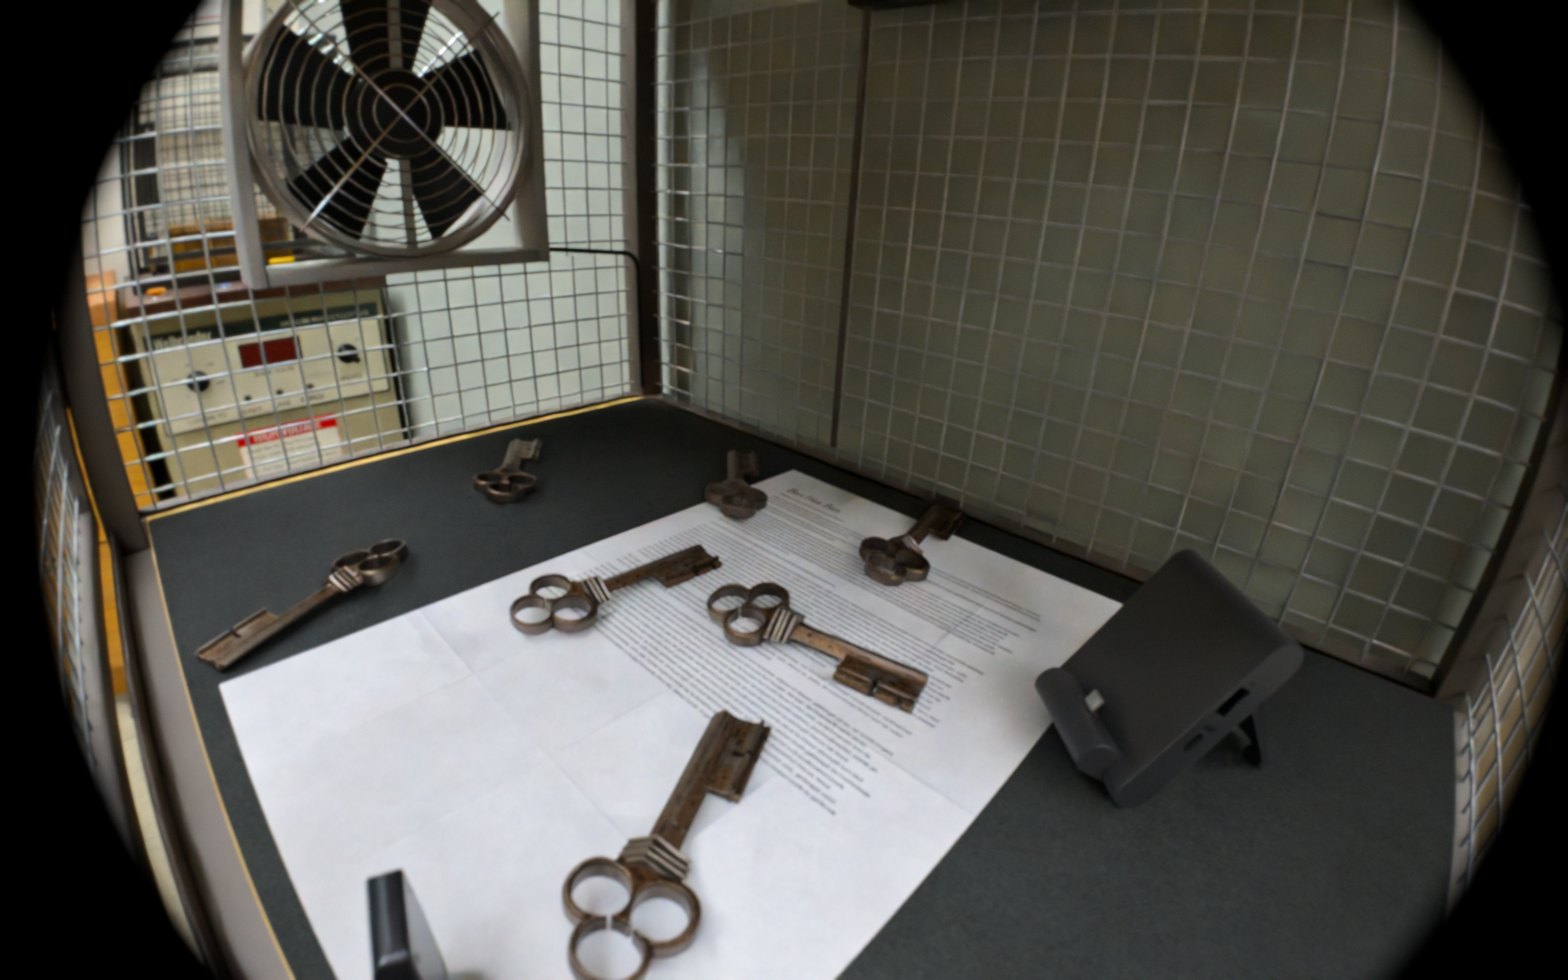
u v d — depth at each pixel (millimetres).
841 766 289
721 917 222
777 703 322
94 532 391
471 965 197
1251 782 285
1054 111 455
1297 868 242
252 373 1224
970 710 325
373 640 341
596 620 367
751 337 718
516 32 553
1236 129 385
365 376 1397
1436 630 379
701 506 512
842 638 372
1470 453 346
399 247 534
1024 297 510
